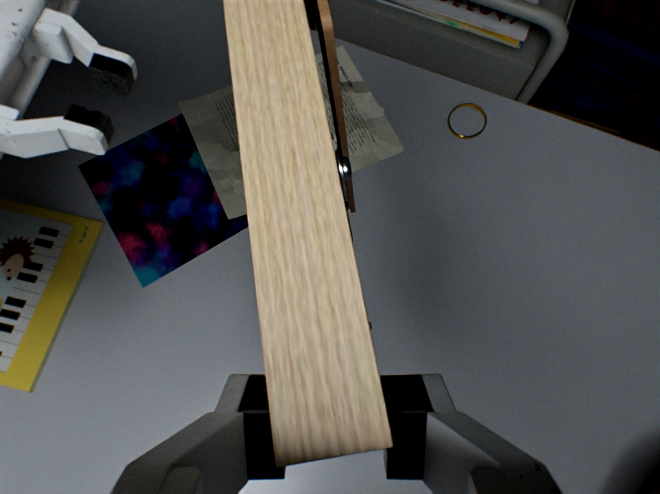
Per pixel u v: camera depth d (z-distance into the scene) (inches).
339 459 20.96
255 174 4.12
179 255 24.08
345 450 3.24
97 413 21.40
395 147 26.62
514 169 26.33
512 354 22.75
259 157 4.18
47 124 8.22
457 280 23.99
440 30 29.91
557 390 22.22
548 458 21.17
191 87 27.76
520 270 24.26
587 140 27.11
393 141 26.76
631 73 71.37
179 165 25.88
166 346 22.51
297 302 3.66
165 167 25.82
